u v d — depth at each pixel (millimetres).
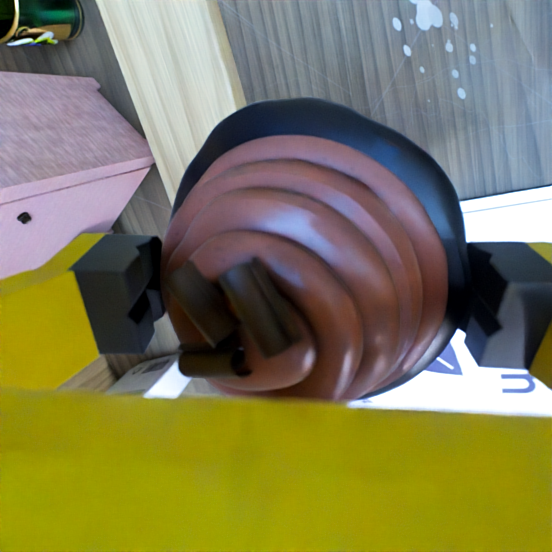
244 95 242
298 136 62
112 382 400
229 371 53
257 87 237
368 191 56
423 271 62
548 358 59
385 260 56
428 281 63
